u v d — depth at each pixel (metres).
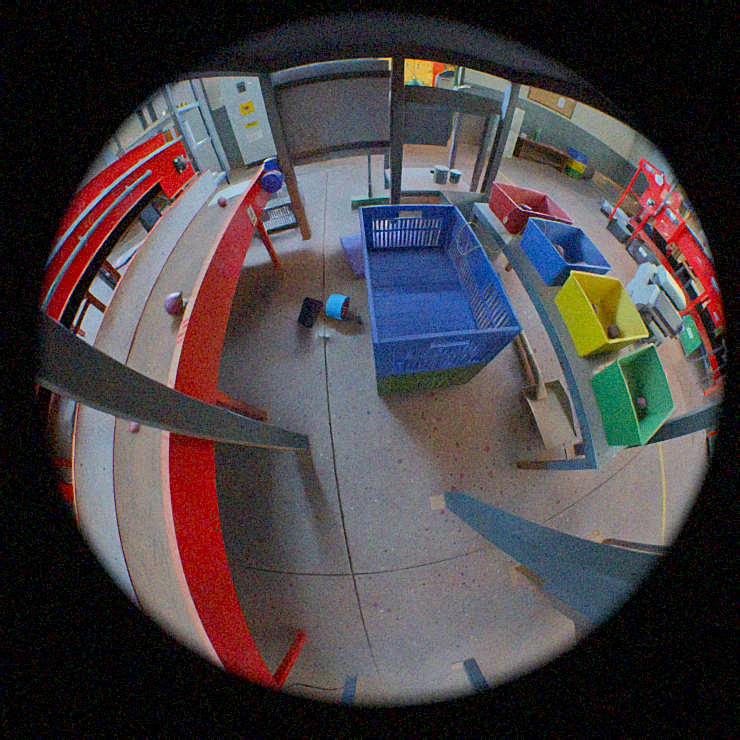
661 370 0.355
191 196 0.782
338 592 0.597
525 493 0.750
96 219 0.273
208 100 1.186
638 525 0.519
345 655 0.419
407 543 0.698
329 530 0.722
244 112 1.480
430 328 0.786
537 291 0.611
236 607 0.289
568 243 0.689
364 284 1.203
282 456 0.845
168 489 0.285
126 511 0.281
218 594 0.267
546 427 0.804
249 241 0.856
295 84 0.513
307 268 1.270
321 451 0.858
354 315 1.119
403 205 0.747
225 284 0.673
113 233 0.529
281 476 0.810
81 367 0.092
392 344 0.517
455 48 0.313
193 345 0.493
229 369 1.007
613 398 0.387
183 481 0.352
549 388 0.935
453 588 0.593
